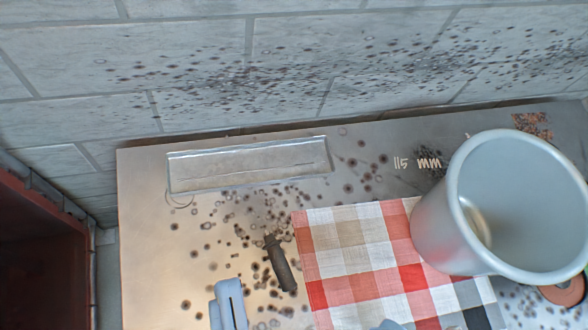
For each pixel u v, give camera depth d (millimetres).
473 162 846
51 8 572
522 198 858
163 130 976
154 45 686
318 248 888
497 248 917
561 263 697
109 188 1256
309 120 1081
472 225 963
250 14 664
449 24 799
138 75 750
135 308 788
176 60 735
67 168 1066
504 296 916
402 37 807
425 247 861
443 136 1057
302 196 931
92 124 885
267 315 821
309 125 1111
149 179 890
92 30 626
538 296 928
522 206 863
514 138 760
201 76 797
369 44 807
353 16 717
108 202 1375
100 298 1543
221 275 836
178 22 647
